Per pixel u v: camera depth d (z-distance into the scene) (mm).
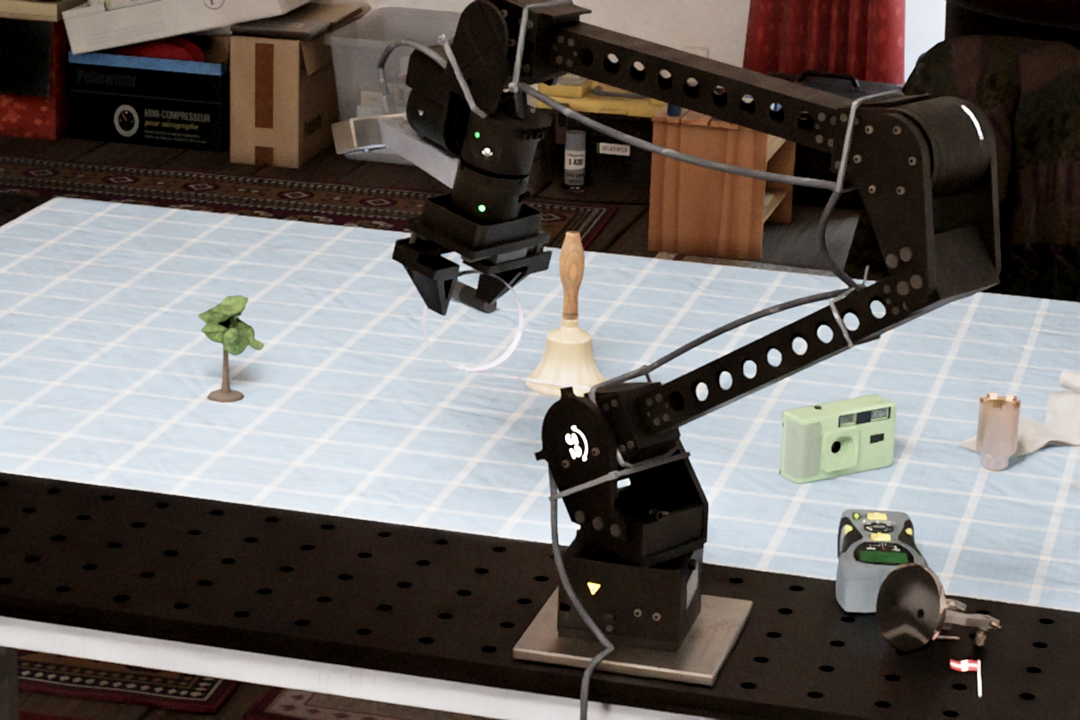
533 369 2853
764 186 6356
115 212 3400
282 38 7049
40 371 2792
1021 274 4144
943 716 2077
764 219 6480
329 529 2416
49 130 7326
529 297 3105
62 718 3929
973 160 1895
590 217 6721
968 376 2880
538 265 2260
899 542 2310
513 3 2122
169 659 2228
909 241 1880
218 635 2198
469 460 2582
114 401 2710
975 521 2472
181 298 3056
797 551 2388
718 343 2962
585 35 2096
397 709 3996
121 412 2679
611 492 2133
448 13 7491
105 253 3220
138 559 2322
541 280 3173
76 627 2232
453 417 2699
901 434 2695
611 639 2161
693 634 2185
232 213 6645
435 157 2238
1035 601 2297
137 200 6731
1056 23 6006
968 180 1904
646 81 2060
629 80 2072
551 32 2120
